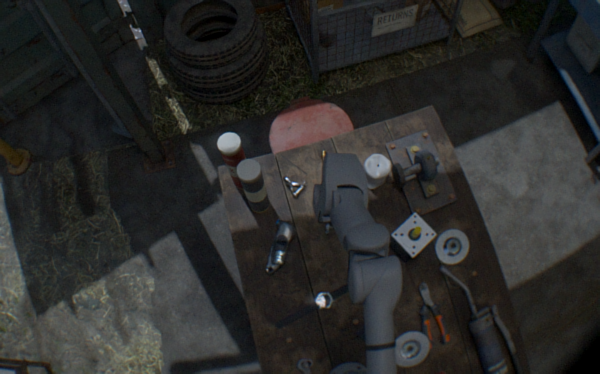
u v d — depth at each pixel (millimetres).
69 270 1876
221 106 2379
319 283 947
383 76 2311
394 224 1004
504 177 1768
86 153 2322
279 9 2771
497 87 2098
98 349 1586
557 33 2016
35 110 2579
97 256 1915
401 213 1019
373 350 426
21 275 1871
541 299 1303
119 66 2690
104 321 1684
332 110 1736
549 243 1468
